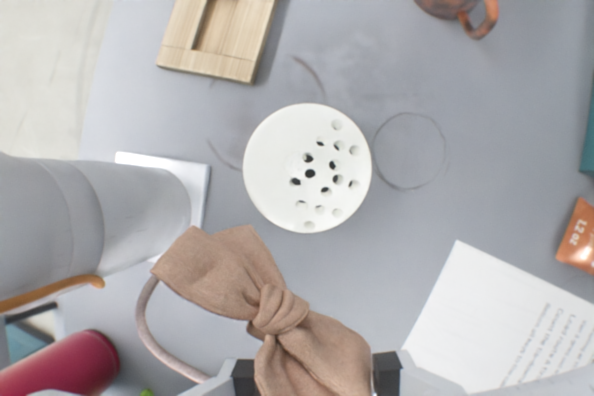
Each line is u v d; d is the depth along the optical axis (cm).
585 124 29.7
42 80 118.2
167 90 35.1
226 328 35.5
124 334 37.2
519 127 30.8
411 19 31.7
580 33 29.1
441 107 31.8
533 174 30.8
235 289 13.0
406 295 33.0
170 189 30.6
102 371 33.3
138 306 16.2
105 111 36.2
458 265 32.1
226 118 34.4
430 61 31.7
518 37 30.3
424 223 32.5
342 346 13.9
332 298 33.9
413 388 10.8
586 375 7.4
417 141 32.2
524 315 31.3
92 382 31.2
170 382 36.7
